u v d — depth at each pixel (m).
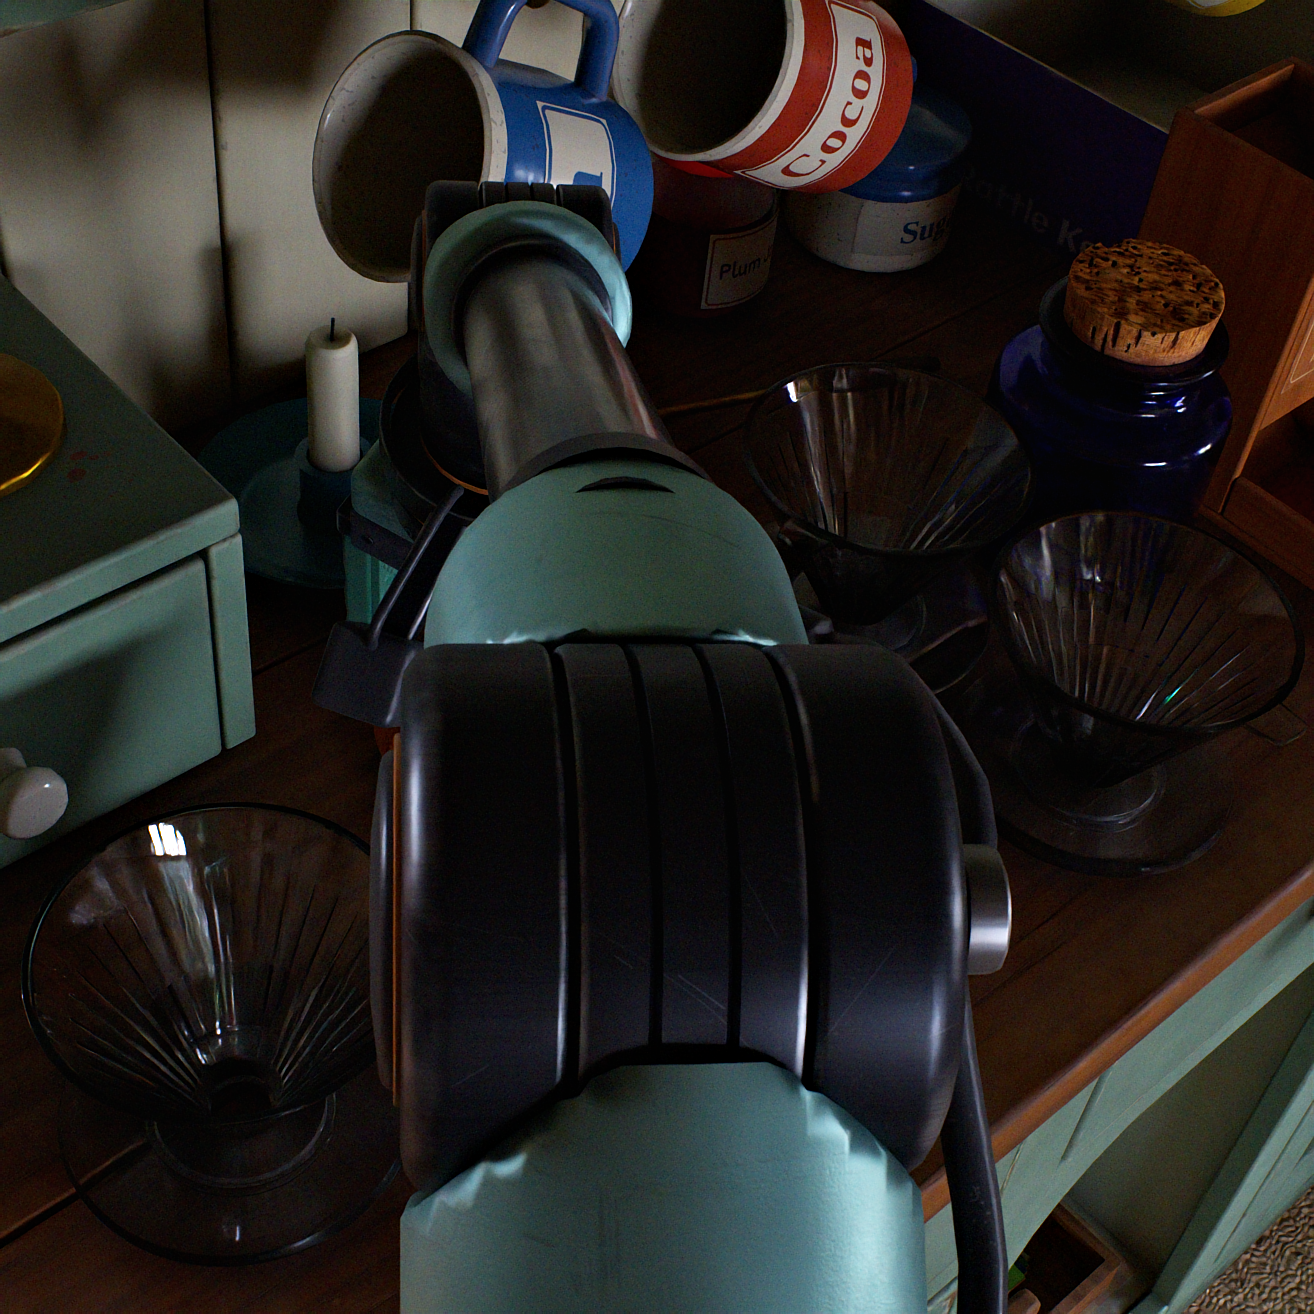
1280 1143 1.341
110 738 0.704
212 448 0.853
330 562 0.829
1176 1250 1.431
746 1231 0.201
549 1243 0.202
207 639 0.708
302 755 0.761
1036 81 1.002
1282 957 0.942
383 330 0.934
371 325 0.926
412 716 0.213
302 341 0.902
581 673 0.219
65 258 0.784
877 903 0.206
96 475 0.681
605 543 0.253
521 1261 0.203
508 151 0.639
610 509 0.260
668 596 0.243
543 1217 0.202
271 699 0.779
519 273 0.419
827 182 0.776
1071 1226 1.467
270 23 0.784
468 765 0.206
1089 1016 0.709
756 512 0.883
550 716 0.212
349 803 0.746
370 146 0.691
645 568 0.248
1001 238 1.054
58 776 0.665
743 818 0.207
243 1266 0.615
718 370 0.952
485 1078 0.203
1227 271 0.839
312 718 0.774
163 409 0.868
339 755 0.762
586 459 0.277
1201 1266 1.449
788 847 0.206
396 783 0.217
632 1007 0.203
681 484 0.269
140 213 0.796
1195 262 0.800
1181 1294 1.468
